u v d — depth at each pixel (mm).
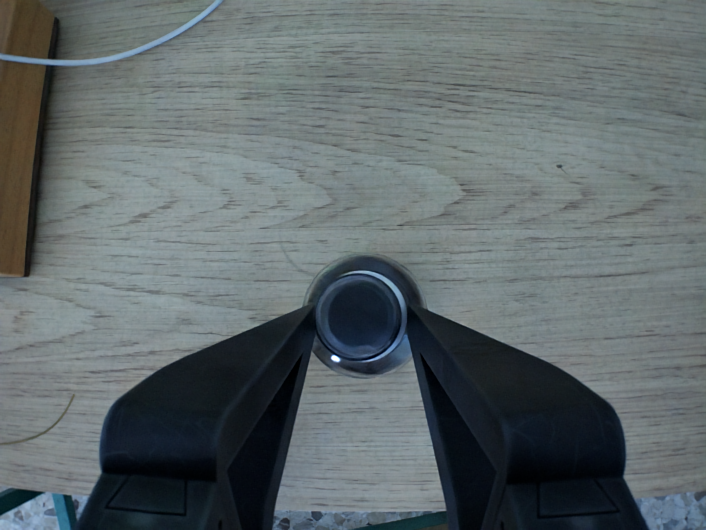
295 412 122
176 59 327
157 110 323
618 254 297
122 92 326
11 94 283
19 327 308
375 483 286
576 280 296
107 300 308
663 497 972
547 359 291
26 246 303
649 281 294
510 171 307
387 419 291
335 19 325
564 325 293
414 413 291
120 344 304
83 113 325
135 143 320
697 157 302
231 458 74
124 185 317
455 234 303
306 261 305
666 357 287
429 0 324
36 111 310
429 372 123
